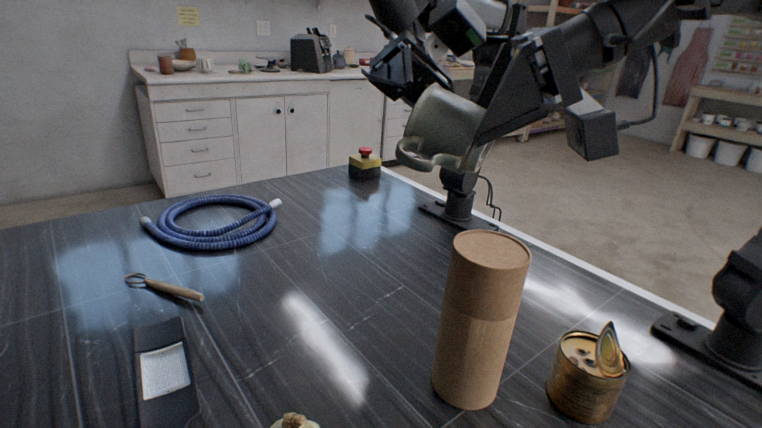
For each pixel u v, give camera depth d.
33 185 2.782
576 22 0.391
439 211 0.964
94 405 0.459
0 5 2.371
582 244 2.727
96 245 0.758
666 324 0.635
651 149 5.146
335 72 3.210
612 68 5.704
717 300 0.580
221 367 0.519
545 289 0.719
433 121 0.432
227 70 2.934
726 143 4.625
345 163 3.531
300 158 3.223
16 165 2.688
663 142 5.427
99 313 0.595
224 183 2.936
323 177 1.147
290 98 2.985
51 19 2.521
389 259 0.777
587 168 4.261
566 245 2.700
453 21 0.516
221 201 0.949
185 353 0.526
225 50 3.166
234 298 0.644
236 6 3.095
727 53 4.717
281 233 0.842
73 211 2.706
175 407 0.457
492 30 0.763
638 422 0.483
